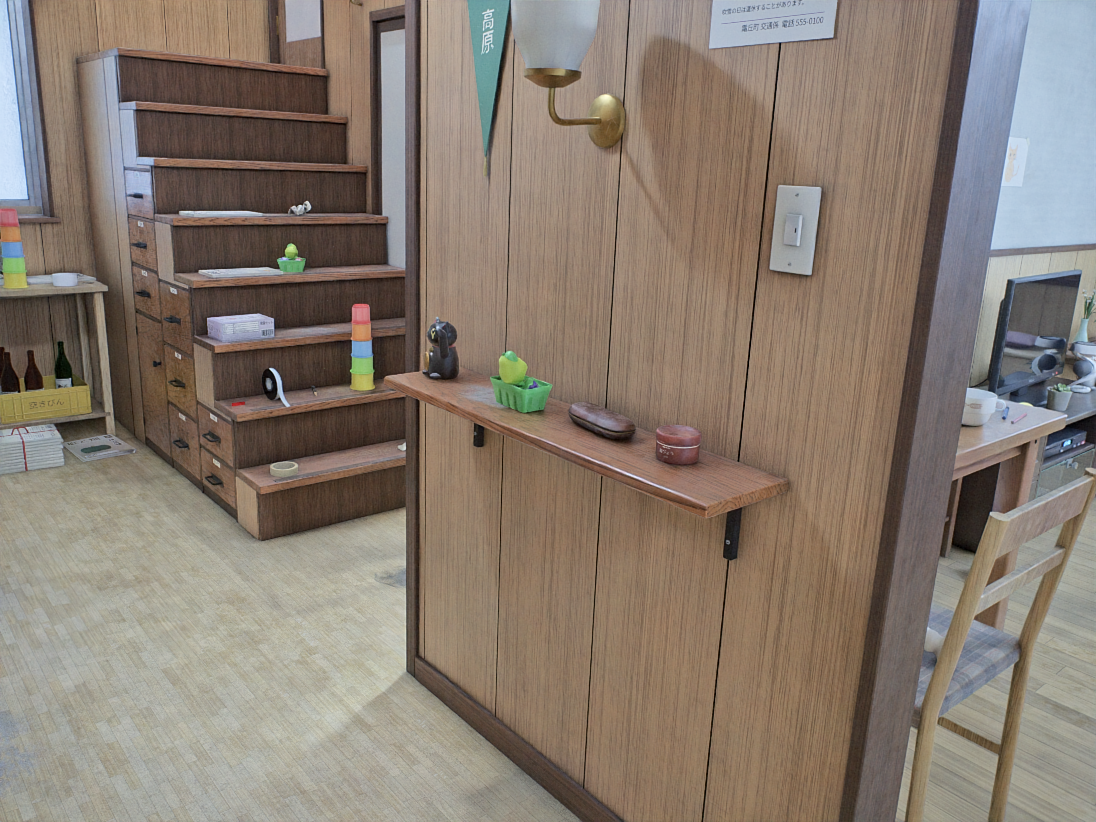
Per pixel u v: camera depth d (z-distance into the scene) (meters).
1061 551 1.723
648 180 1.532
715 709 1.581
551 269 1.762
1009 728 1.869
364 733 2.179
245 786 1.980
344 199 4.153
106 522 3.341
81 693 2.292
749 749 1.532
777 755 1.486
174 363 3.717
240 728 2.179
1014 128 3.743
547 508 1.878
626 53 1.532
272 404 3.380
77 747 2.086
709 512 1.269
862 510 1.298
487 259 1.921
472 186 1.927
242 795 1.952
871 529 1.291
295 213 3.877
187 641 2.555
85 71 4.149
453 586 2.217
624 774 1.802
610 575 1.751
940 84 1.128
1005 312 3.406
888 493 1.249
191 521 3.382
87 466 3.917
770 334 1.381
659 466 1.419
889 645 1.309
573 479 1.799
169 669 2.414
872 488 1.281
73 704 2.246
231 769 2.033
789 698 1.450
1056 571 1.755
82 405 4.244
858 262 1.249
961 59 1.092
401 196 4.003
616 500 1.708
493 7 1.777
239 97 4.113
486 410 1.699
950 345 1.219
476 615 2.153
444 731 2.199
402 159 3.955
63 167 4.311
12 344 4.341
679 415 1.551
